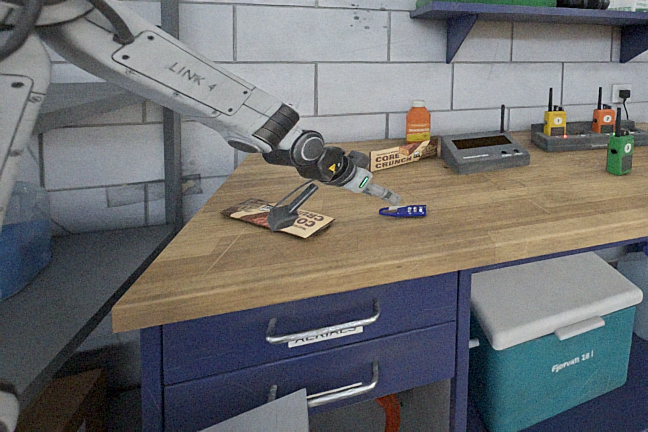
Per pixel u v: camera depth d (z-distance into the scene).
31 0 0.164
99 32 0.205
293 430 0.362
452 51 1.008
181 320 0.393
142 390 0.404
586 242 0.549
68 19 0.185
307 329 0.425
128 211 0.864
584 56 1.220
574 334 0.727
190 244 0.490
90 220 0.843
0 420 0.163
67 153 0.821
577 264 0.918
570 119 1.221
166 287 0.405
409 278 0.468
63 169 0.821
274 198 0.634
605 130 1.001
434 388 0.647
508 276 0.866
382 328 0.482
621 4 1.030
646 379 0.853
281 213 0.384
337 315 0.463
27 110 0.175
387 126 1.043
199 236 0.510
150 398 0.407
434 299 0.502
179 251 0.473
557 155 0.905
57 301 0.617
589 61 1.236
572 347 0.761
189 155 0.894
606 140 0.964
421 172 0.772
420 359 0.502
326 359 0.463
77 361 0.855
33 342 0.534
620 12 0.888
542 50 1.170
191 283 0.413
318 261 0.457
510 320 0.729
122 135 0.850
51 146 0.812
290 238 0.509
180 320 0.392
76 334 0.552
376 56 1.013
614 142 0.776
